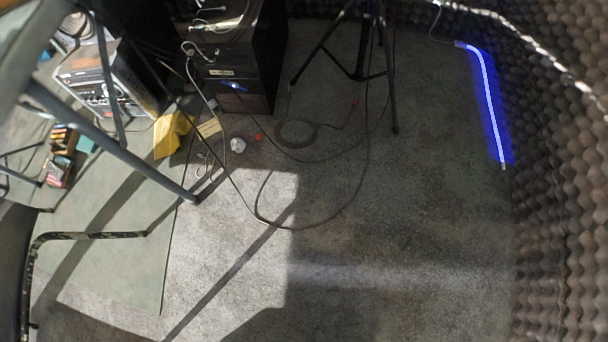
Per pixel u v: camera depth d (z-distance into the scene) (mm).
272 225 854
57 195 948
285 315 772
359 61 869
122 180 943
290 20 1131
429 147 903
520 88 777
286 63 1051
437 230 816
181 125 978
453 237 804
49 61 1255
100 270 839
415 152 901
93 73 734
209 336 761
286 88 1013
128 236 775
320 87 1004
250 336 756
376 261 803
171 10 1084
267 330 760
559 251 559
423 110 949
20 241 437
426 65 1012
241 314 779
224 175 922
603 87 407
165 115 1012
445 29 1042
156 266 836
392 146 913
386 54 717
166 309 793
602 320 338
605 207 411
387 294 769
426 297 754
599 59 404
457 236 803
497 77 927
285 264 820
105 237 676
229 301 794
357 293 778
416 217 834
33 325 747
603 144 415
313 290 790
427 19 1012
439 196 849
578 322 414
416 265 788
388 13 1038
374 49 1049
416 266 787
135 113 979
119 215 900
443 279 766
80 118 376
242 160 935
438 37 1059
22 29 211
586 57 445
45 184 971
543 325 545
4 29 221
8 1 239
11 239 435
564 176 563
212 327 770
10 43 202
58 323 779
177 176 930
